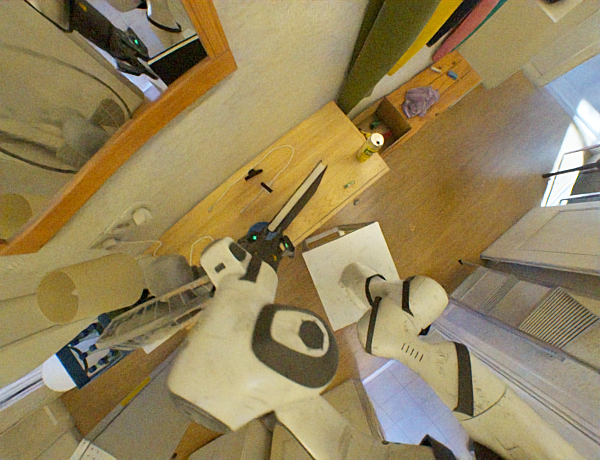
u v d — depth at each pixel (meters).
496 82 1.458
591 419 0.606
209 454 1.261
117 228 0.465
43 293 0.324
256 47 0.322
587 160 1.528
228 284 0.203
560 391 0.669
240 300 0.184
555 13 0.822
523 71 1.565
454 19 0.553
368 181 0.700
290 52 0.383
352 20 0.404
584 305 0.821
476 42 1.072
